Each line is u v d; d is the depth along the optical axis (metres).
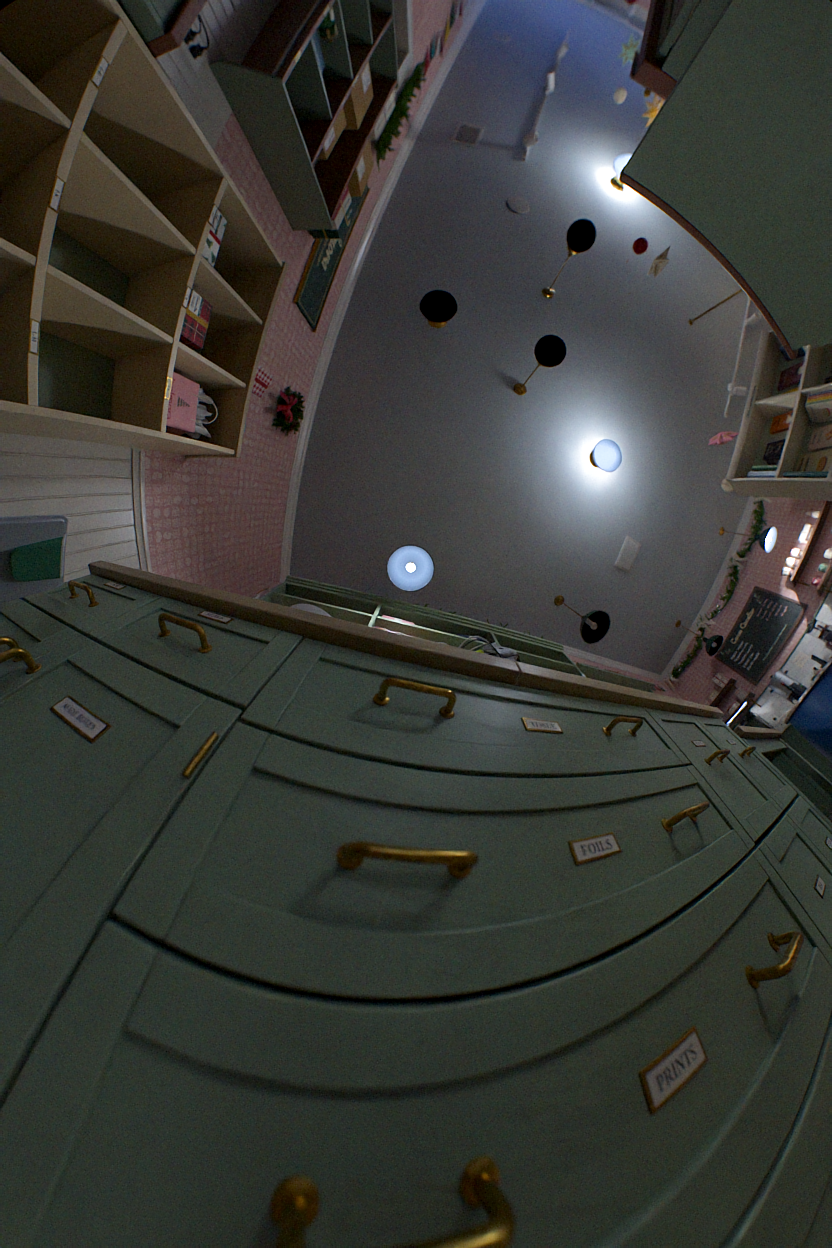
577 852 0.157
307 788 0.173
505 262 0.706
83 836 0.053
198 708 0.188
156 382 0.283
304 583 1.532
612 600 2.205
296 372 1.048
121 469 0.417
